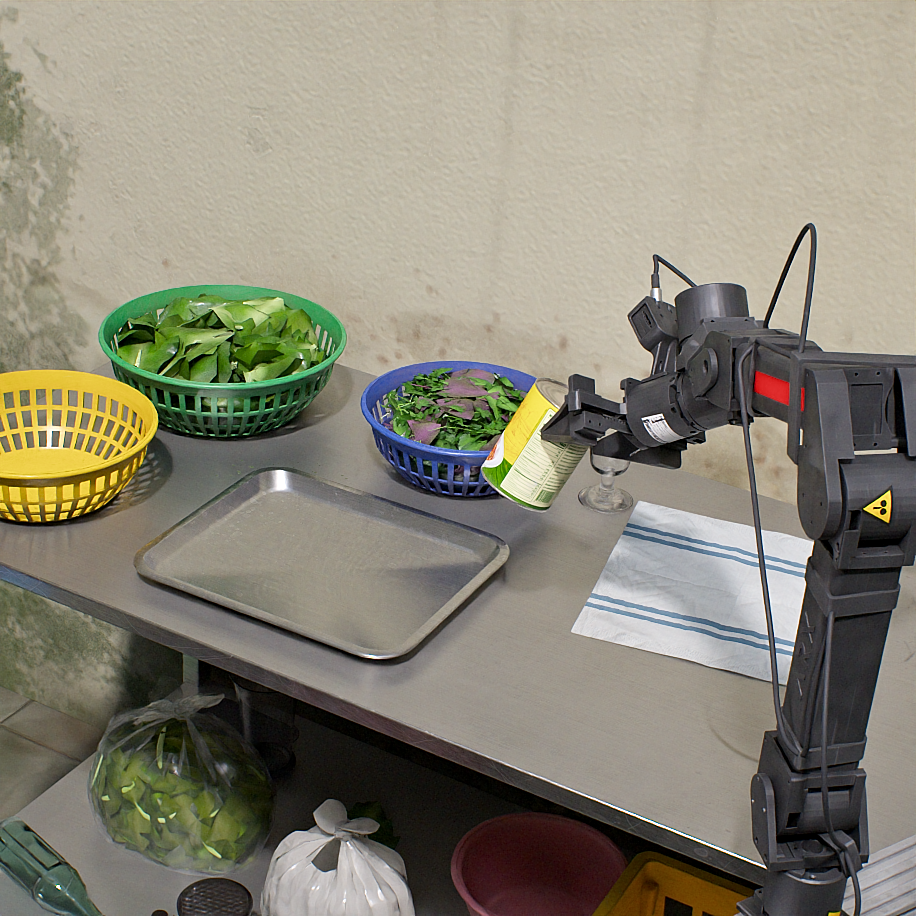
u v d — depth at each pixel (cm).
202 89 232.0
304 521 199.8
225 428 212.5
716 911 214.0
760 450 211.9
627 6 199.2
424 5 211.6
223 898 214.0
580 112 206.9
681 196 204.6
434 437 202.4
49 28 240.7
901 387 128.6
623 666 179.4
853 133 192.0
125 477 196.5
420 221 223.2
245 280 240.4
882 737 171.8
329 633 181.2
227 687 267.8
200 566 190.5
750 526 204.5
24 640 290.9
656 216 207.1
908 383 128.6
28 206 254.7
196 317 220.6
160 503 201.5
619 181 207.7
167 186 240.9
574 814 247.3
